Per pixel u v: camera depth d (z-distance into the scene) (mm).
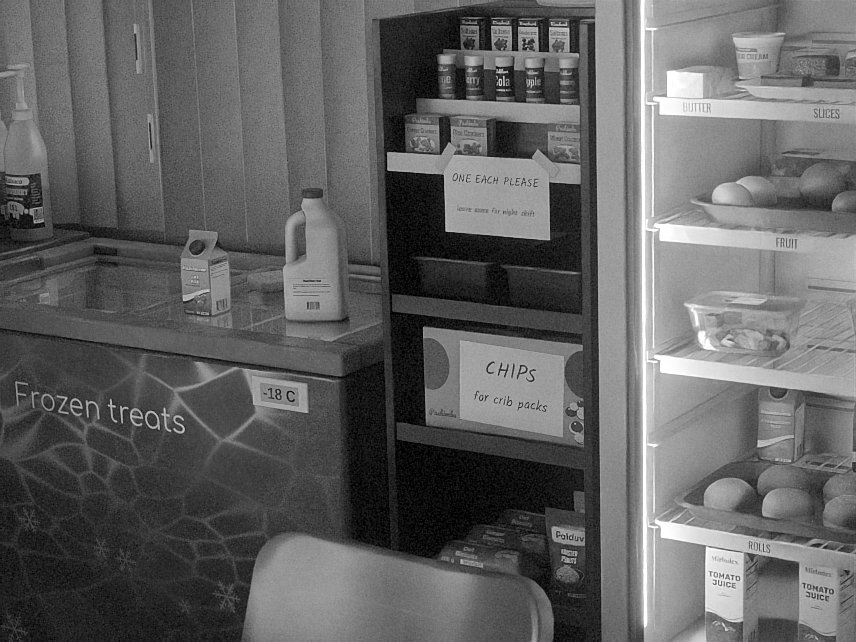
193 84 4325
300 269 3597
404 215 3320
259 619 2460
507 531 3467
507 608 2263
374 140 4057
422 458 3449
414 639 2360
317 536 2438
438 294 3316
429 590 2350
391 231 3291
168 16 4304
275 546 2456
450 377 3306
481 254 3497
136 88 4413
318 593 2434
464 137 3208
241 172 4307
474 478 3610
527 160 3105
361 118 4090
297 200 4207
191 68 4318
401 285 3334
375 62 3221
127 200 4490
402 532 3418
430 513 3491
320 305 3609
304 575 2442
